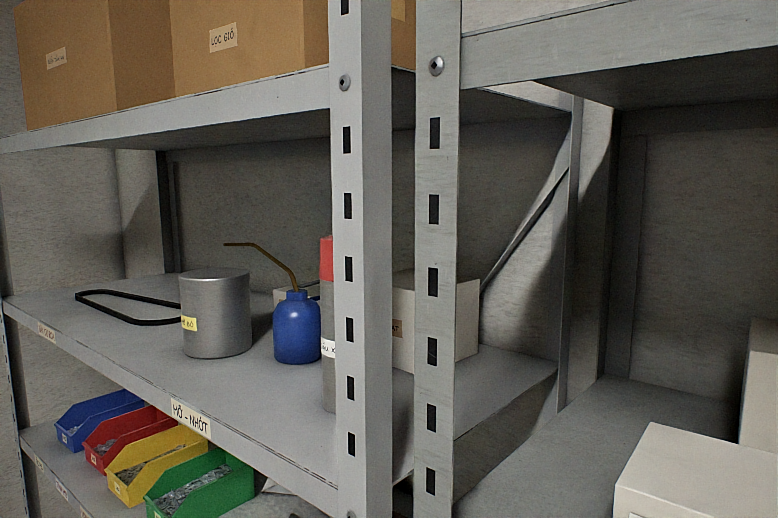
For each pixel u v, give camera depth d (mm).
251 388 666
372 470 426
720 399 641
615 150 655
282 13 534
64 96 898
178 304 1080
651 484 352
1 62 1481
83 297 1195
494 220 818
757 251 596
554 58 280
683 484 352
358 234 391
